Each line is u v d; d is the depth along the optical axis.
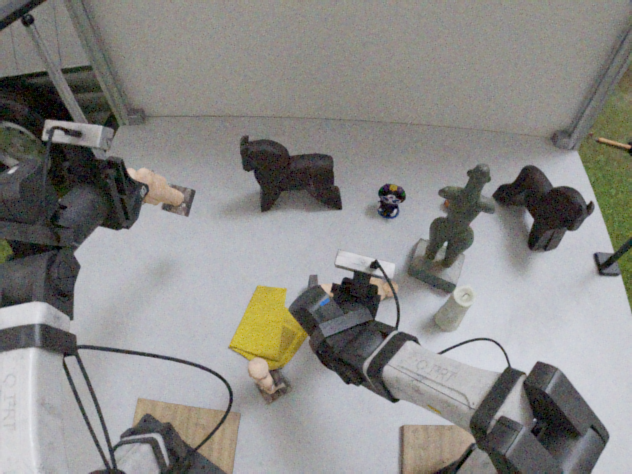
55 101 1.498
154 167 1.022
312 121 1.102
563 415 0.283
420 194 0.958
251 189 0.973
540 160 1.020
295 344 0.763
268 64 0.964
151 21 0.863
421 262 0.809
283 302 0.811
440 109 1.038
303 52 0.928
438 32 0.844
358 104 1.053
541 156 1.028
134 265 0.864
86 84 1.425
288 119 1.108
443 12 0.799
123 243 0.896
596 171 2.119
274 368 0.717
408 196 0.955
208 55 0.948
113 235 0.908
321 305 0.507
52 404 0.300
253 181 0.987
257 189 0.973
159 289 0.832
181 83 1.027
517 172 0.996
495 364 0.731
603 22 0.738
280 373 0.719
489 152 1.034
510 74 0.912
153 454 0.483
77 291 0.829
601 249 0.864
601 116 2.401
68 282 0.361
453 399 0.335
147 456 0.467
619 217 1.936
